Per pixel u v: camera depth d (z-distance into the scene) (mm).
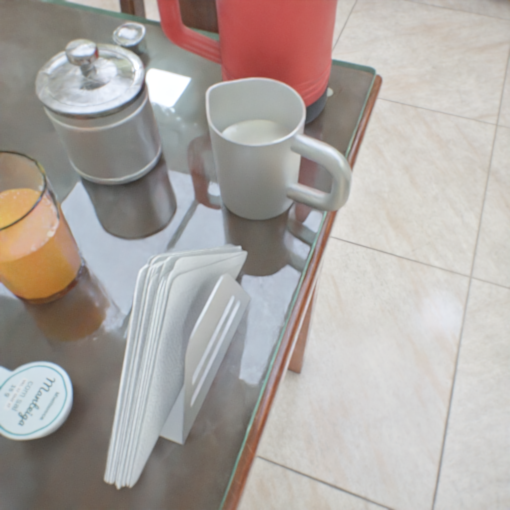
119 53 402
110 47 406
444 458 1051
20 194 347
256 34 389
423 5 1974
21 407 309
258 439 328
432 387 1134
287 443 1069
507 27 1891
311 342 1195
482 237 1363
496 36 1860
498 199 1435
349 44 1840
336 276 1296
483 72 1747
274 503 1006
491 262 1318
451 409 1107
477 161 1517
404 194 1448
